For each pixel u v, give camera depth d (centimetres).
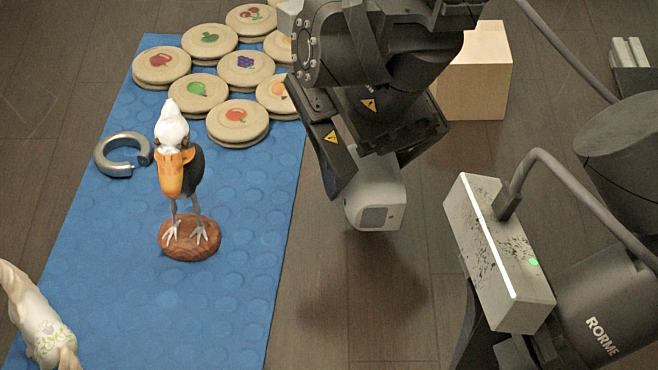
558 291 50.6
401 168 85.8
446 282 83.8
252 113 97.4
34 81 105.1
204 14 114.4
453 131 98.5
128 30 112.0
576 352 49.3
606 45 109.3
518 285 43.2
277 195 91.3
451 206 49.3
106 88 104.1
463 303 82.1
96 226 88.4
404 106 74.5
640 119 46.7
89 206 90.3
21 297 72.3
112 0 116.7
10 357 77.8
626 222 48.0
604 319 49.0
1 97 103.1
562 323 49.7
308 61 66.8
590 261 51.0
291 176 93.2
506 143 97.1
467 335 55.3
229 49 105.7
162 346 78.5
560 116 100.1
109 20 113.6
